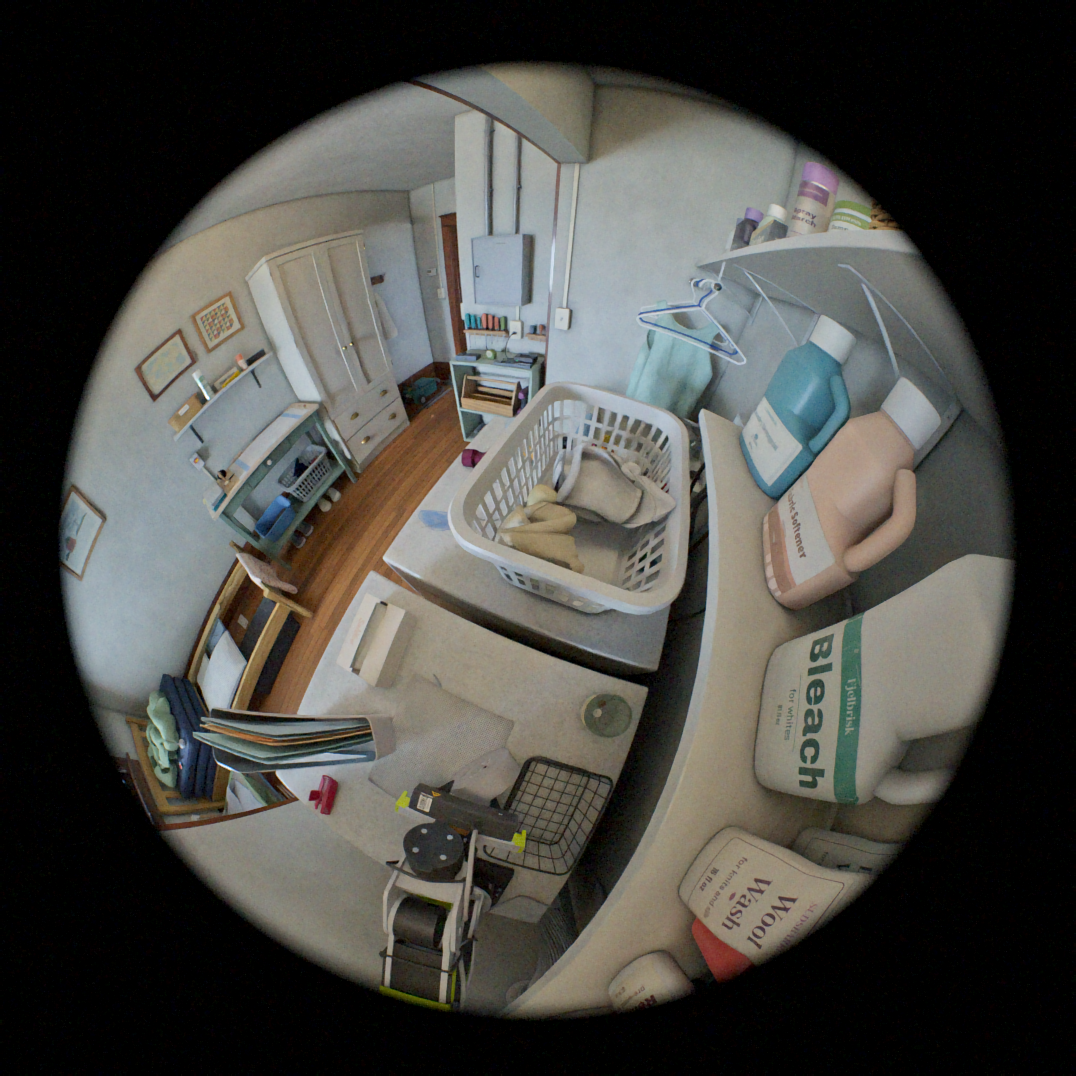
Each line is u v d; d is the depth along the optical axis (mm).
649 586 407
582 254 736
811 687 108
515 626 609
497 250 803
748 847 61
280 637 1171
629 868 95
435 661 505
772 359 511
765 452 273
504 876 243
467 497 410
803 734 93
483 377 1651
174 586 685
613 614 578
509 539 365
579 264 784
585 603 487
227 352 656
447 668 500
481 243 775
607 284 832
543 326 1213
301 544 1651
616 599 329
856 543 126
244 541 1352
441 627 546
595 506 514
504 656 522
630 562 567
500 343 1386
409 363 2512
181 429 513
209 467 881
